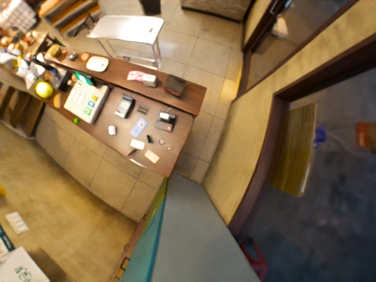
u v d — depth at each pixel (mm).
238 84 1636
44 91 1089
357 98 899
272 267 748
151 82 743
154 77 735
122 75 891
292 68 525
